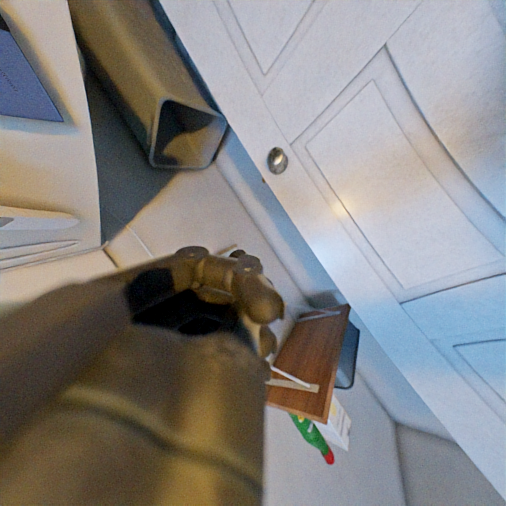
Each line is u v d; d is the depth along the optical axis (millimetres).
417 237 506
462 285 503
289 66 516
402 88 467
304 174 553
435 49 441
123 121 836
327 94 501
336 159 522
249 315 90
